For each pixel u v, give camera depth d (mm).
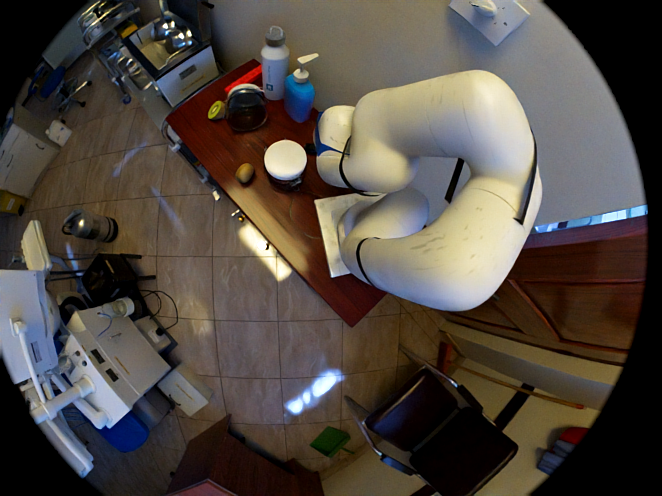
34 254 540
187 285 1454
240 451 1100
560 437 397
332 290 624
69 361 552
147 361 976
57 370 520
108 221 1294
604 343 333
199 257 1480
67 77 1364
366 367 1553
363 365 1551
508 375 1080
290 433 1441
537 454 471
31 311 412
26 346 317
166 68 599
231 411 1407
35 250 542
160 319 1406
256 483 903
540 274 427
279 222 622
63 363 550
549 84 163
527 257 423
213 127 620
